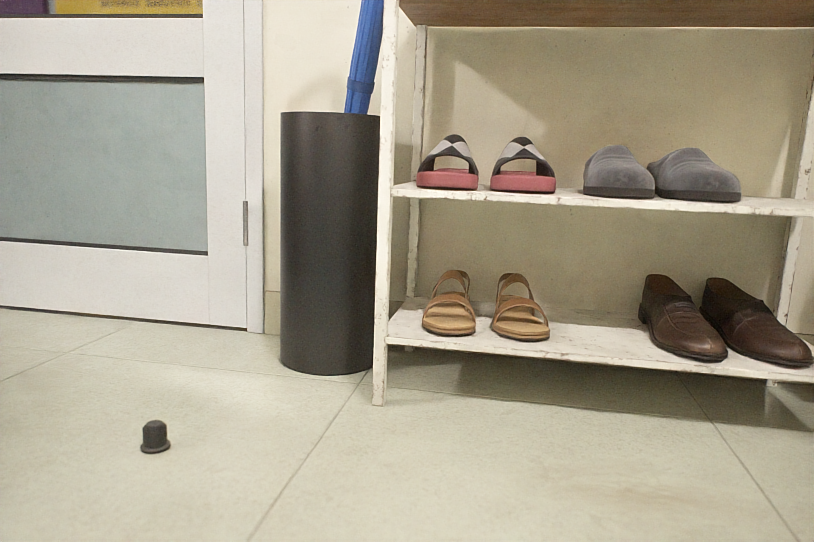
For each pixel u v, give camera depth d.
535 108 1.198
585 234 1.222
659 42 1.138
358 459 0.835
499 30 1.185
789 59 1.104
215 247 1.371
